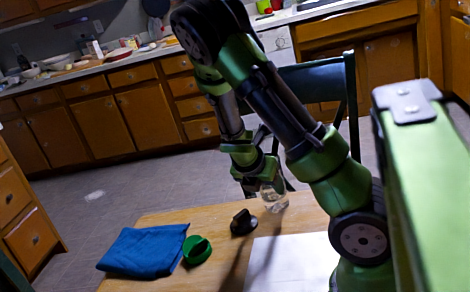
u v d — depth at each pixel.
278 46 2.784
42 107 3.275
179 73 2.996
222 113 0.615
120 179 3.230
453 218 0.112
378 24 2.668
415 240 0.110
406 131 0.165
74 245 2.494
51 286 2.171
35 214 2.222
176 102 3.095
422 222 0.114
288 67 1.249
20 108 3.304
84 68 3.068
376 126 0.190
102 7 3.445
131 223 2.551
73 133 3.334
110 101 3.153
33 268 2.138
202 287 0.780
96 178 3.385
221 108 0.603
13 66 3.808
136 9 3.419
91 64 3.076
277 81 0.445
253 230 0.901
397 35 2.755
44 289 2.163
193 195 2.666
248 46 0.435
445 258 0.100
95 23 3.513
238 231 0.899
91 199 3.035
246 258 0.823
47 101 3.220
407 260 0.228
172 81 3.012
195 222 0.996
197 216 1.019
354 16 2.644
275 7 3.150
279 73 1.260
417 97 0.187
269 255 0.797
